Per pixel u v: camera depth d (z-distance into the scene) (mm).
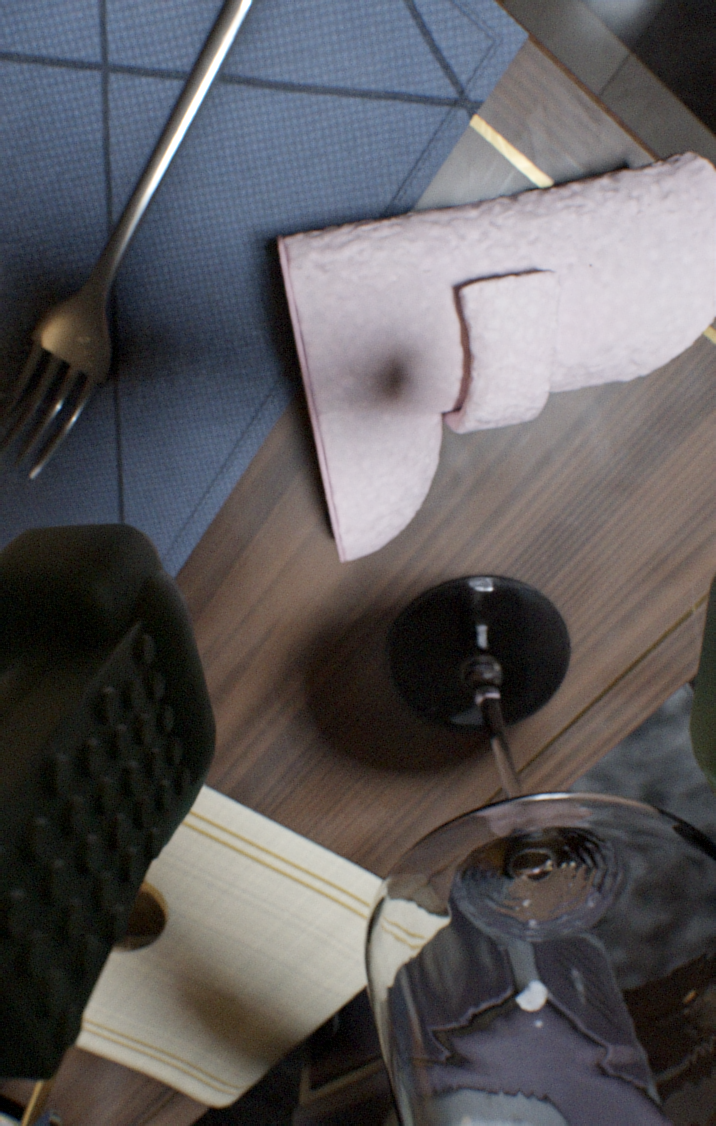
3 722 52
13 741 50
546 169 228
